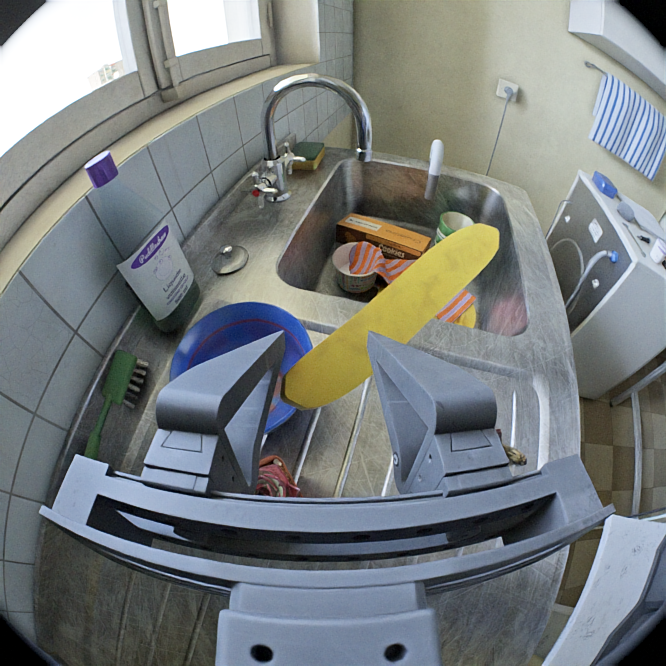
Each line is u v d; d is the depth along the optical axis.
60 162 0.233
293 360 0.308
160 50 0.268
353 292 0.588
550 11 0.335
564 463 0.060
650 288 0.527
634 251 0.514
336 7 0.534
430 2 0.540
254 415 0.110
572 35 0.377
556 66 0.555
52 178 0.231
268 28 0.504
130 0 0.138
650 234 0.592
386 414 0.118
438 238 0.608
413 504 0.057
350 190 0.669
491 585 0.190
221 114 0.372
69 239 0.210
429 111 0.987
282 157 0.452
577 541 0.758
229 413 0.078
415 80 0.882
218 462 0.069
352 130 1.175
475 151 1.070
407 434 0.105
